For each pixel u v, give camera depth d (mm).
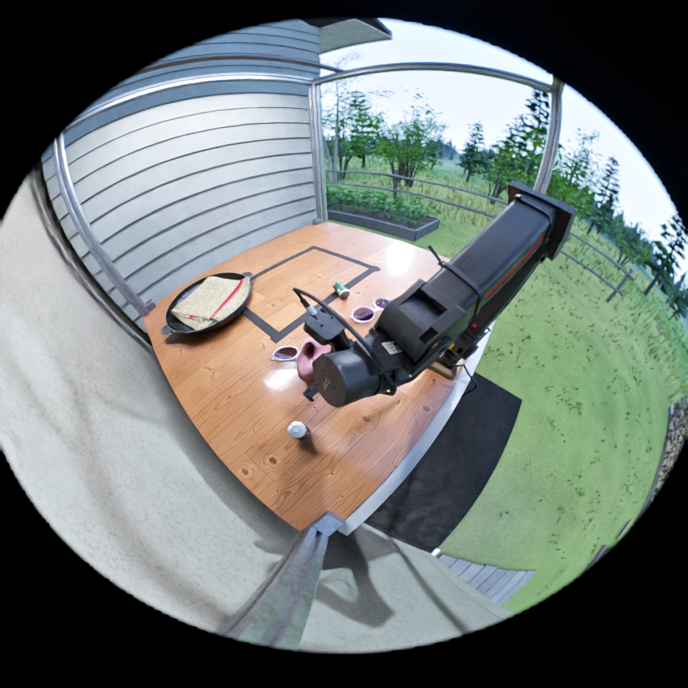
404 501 858
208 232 757
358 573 243
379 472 323
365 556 367
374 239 924
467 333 334
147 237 538
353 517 265
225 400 419
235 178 657
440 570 346
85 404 176
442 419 389
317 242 905
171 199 516
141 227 493
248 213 841
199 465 387
